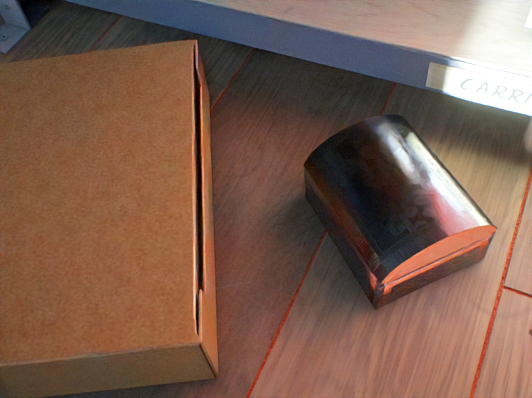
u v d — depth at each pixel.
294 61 0.648
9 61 0.694
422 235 0.421
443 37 0.503
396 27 0.516
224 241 0.520
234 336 0.467
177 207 0.454
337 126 0.586
